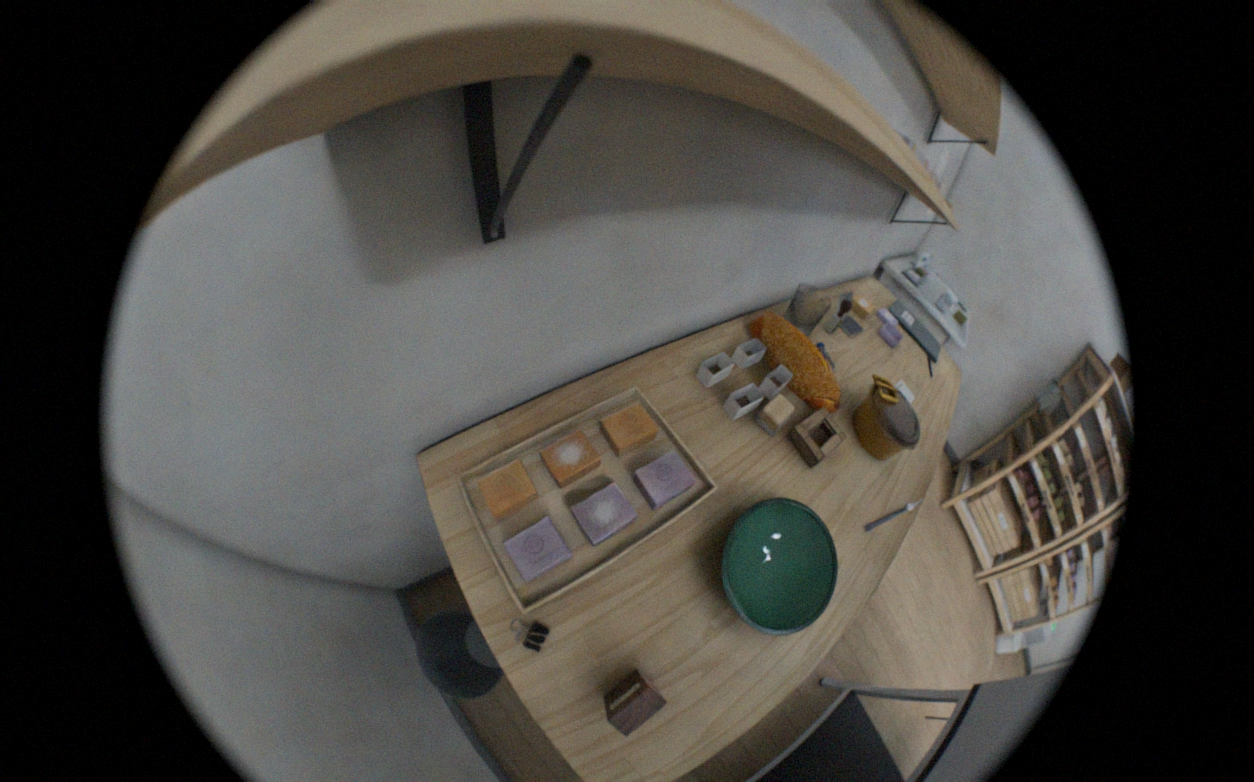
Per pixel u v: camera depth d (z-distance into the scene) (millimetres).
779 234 484
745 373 550
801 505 369
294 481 294
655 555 376
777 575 361
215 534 200
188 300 69
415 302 261
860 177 428
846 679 799
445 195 198
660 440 456
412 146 145
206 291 84
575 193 264
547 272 329
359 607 602
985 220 631
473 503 383
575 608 333
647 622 330
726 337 597
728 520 405
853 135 86
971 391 1170
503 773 573
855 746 474
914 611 928
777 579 357
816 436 481
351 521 444
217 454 167
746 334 610
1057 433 408
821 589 318
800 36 133
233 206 66
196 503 152
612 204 296
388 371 299
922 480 458
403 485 469
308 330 197
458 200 208
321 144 93
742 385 534
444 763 418
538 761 637
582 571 353
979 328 984
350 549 505
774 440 479
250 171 60
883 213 615
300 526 355
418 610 887
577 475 400
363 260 194
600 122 207
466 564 346
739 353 541
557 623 321
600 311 429
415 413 373
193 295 72
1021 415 807
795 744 548
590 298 399
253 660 161
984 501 943
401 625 757
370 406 315
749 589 344
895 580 1031
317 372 233
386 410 336
